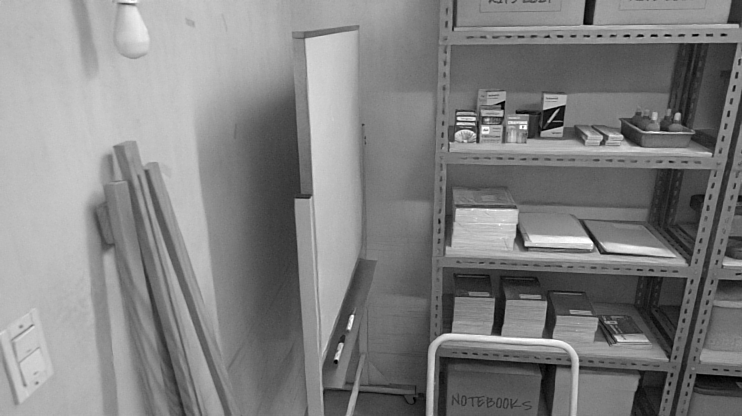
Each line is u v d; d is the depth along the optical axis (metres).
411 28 2.050
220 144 1.458
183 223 1.260
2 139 0.732
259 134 1.769
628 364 1.951
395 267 2.408
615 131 1.819
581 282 2.315
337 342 1.722
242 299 1.662
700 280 1.844
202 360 1.389
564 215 2.123
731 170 1.675
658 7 1.586
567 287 2.331
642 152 1.691
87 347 0.926
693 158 1.674
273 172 1.931
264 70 1.798
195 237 1.325
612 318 2.149
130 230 0.935
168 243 1.079
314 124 1.336
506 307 2.009
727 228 1.738
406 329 2.511
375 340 2.554
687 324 1.870
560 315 1.998
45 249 0.819
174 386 1.125
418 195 2.277
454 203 1.946
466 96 2.110
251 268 1.734
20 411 0.779
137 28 0.884
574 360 1.573
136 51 0.893
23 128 0.768
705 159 1.671
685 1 1.573
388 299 2.469
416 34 2.056
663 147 1.738
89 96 0.909
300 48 1.205
